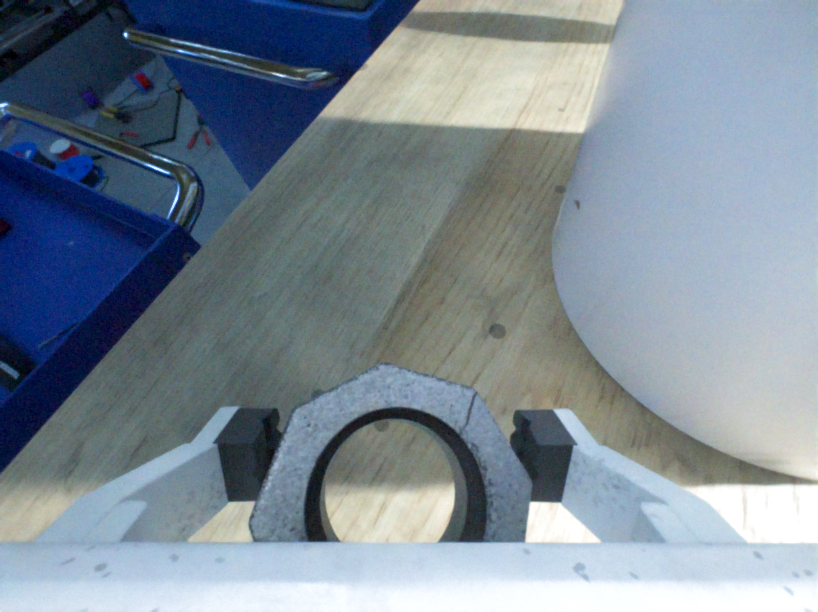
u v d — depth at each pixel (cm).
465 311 20.6
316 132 29.2
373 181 26.0
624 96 10.9
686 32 8.0
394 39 34.1
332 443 8.5
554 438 8.5
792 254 7.7
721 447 15.4
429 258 22.5
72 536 5.7
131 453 19.0
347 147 27.9
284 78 45.0
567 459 8.4
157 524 7.2
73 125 41.1
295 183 26.8
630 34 10.4
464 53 31.8
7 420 26.2
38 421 28.1
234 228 25.4
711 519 6.2
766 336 9.4
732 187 8.1
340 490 17.1
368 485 17.0
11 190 45.5
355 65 46.8
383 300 21.5
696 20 7.7
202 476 7.9
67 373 28.7
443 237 23.1
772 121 6.9
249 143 75.5
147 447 19.0
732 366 11.0
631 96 10.5
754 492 15.3
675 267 10.7
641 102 10.0
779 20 6.2
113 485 6.8
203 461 7.8
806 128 6.5
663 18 8.7
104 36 236.8
